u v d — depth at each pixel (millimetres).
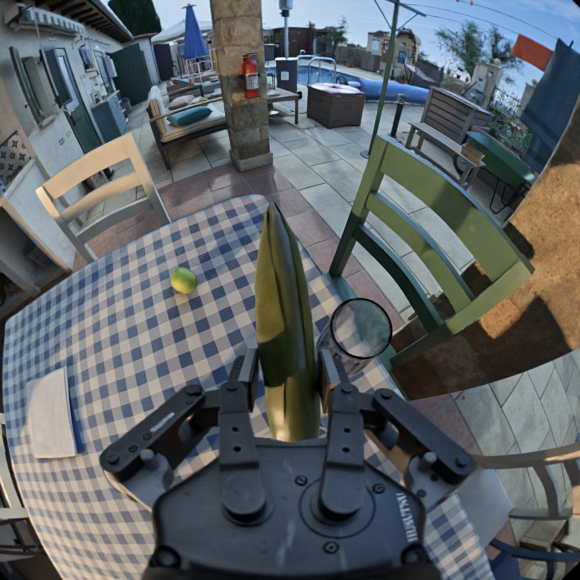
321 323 400
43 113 1007
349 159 2062
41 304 416
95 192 573
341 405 88
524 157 628
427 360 669
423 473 55
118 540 163
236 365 125
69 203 1471
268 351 126
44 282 1325
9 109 462
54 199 488
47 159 1098
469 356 482
